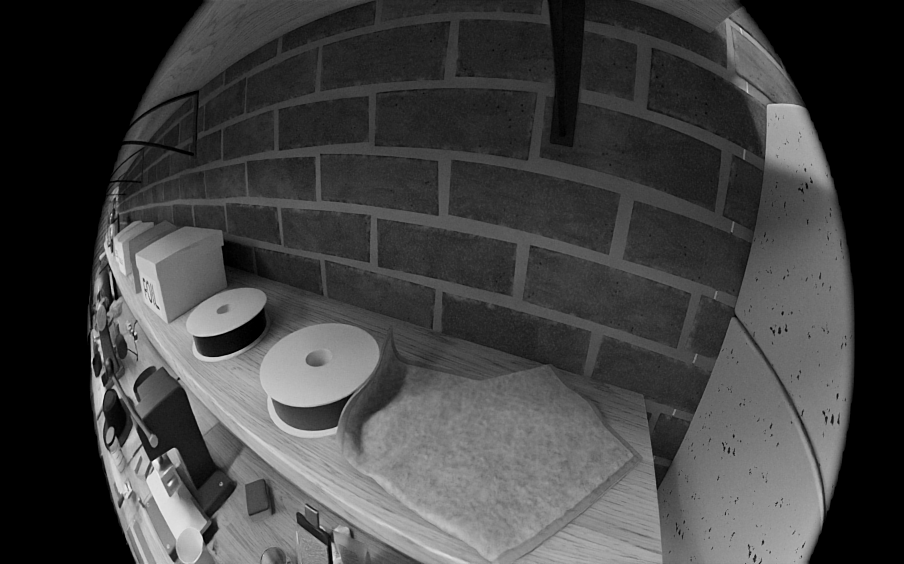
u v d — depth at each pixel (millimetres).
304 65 338
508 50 265
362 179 375
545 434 282
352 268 433
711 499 241
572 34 236
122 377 866
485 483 235
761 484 166
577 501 229
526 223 329
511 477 244
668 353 322
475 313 389
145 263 333
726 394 261
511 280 359
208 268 425
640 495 235
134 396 821
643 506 226
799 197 144
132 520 429
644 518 217
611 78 244
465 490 228
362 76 323
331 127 363
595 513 222
